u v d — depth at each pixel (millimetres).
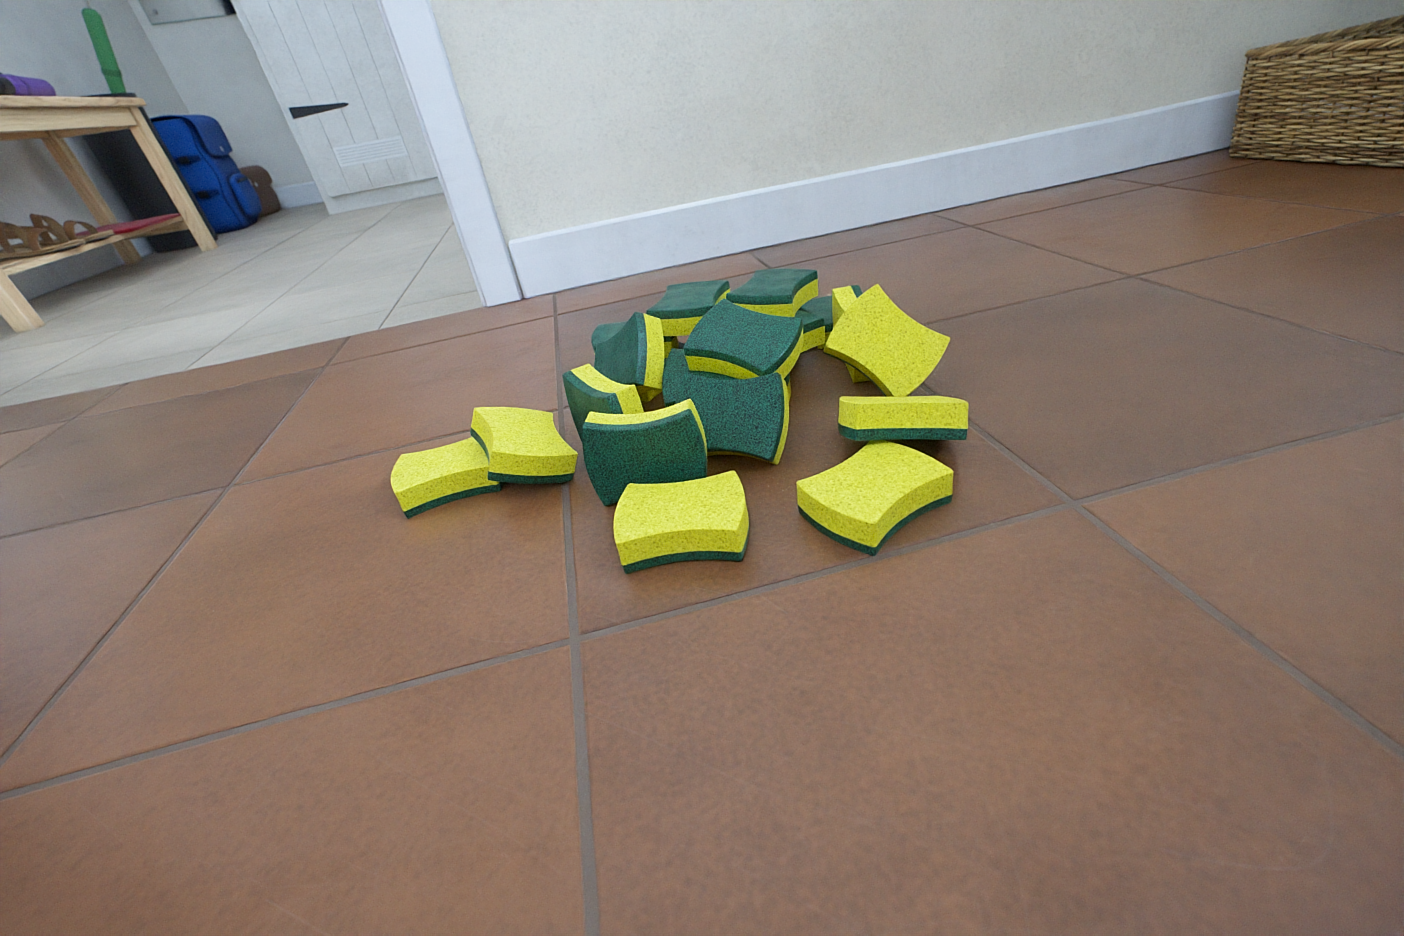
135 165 2170
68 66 2226
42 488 691
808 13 936
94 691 408
